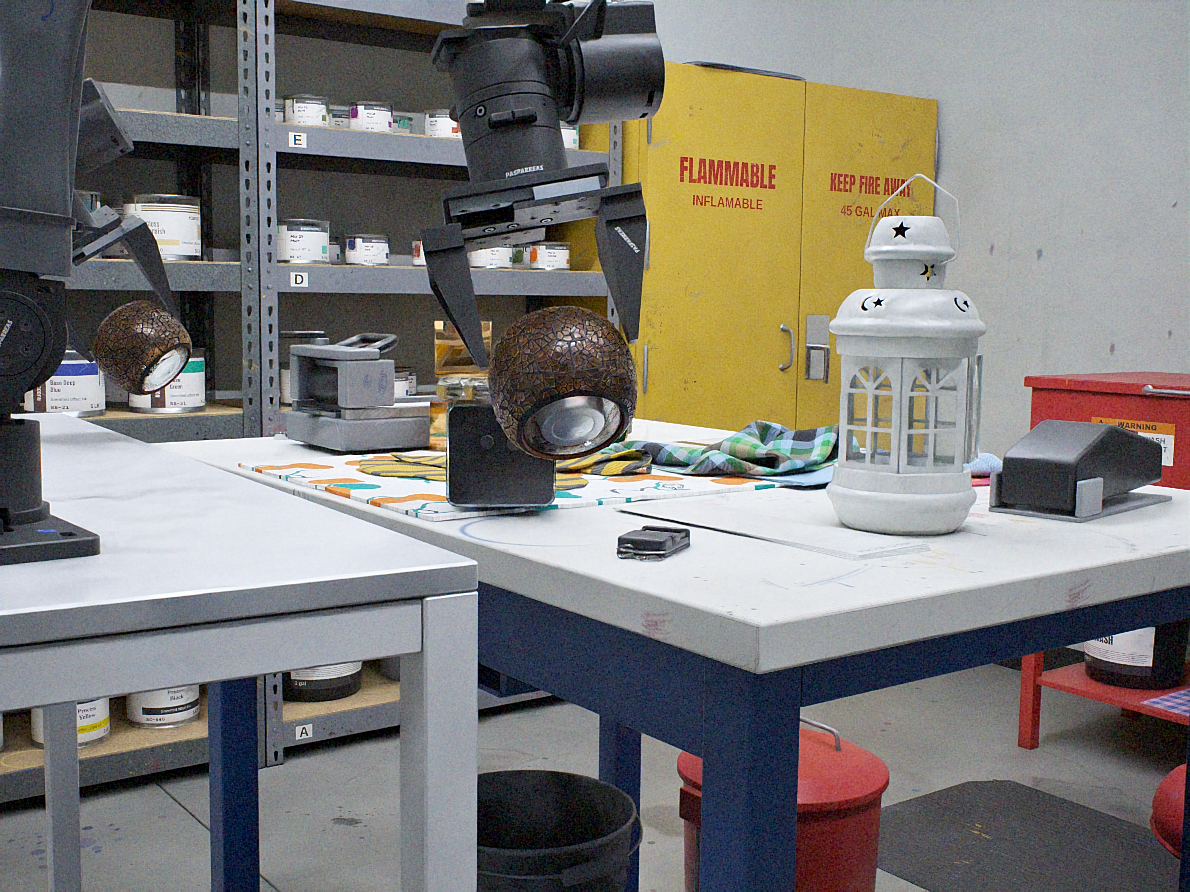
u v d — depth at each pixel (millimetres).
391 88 3496
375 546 766
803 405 3822
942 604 842
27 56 737
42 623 610
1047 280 3790
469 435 1086
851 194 3853
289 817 2768
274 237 2946
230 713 1580
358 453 1508
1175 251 3480
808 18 4322
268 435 2981
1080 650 3769
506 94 828
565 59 855
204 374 2955
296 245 3014
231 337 3310
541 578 926
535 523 1071
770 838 859
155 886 2439
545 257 3428
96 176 3088
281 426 3000
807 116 3725
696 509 1132
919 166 4008
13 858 2552
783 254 3722
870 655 898
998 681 3822
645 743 3254
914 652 924
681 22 4026
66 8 741
